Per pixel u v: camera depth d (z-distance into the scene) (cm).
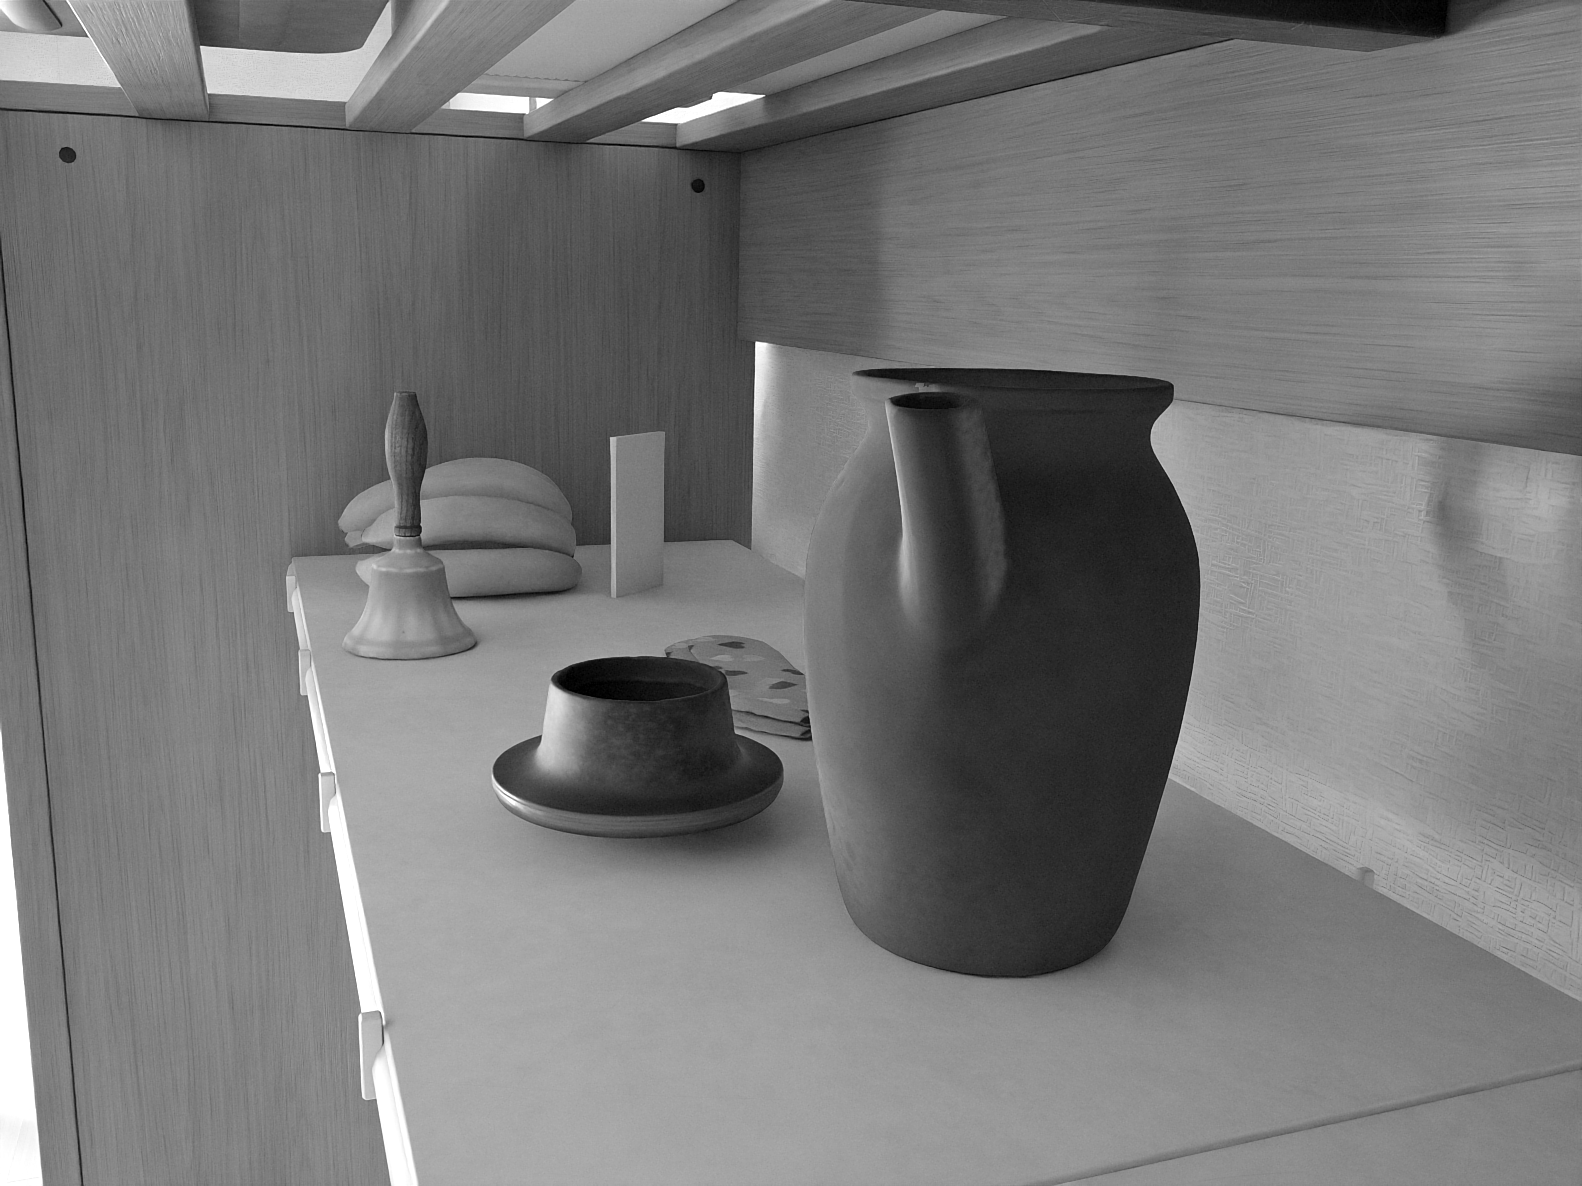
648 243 123.7
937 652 44.6
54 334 109.4
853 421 112.7
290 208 113.3
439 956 49.7
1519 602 54.3
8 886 308.0
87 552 113.3
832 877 57.1
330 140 113.3
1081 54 68.8
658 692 64.7
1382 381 55.9
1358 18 50.5
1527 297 49.4
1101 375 52.5
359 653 88.1
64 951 118.9
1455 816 57.7
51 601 113.1
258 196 112.3
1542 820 53.8
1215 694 71.8
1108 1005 47.4
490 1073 42.4
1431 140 53.0
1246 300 63.2
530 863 57.7
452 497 104.7
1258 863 59.6
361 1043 44.7
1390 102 54.8
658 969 49.1
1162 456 75.0
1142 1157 39.3
